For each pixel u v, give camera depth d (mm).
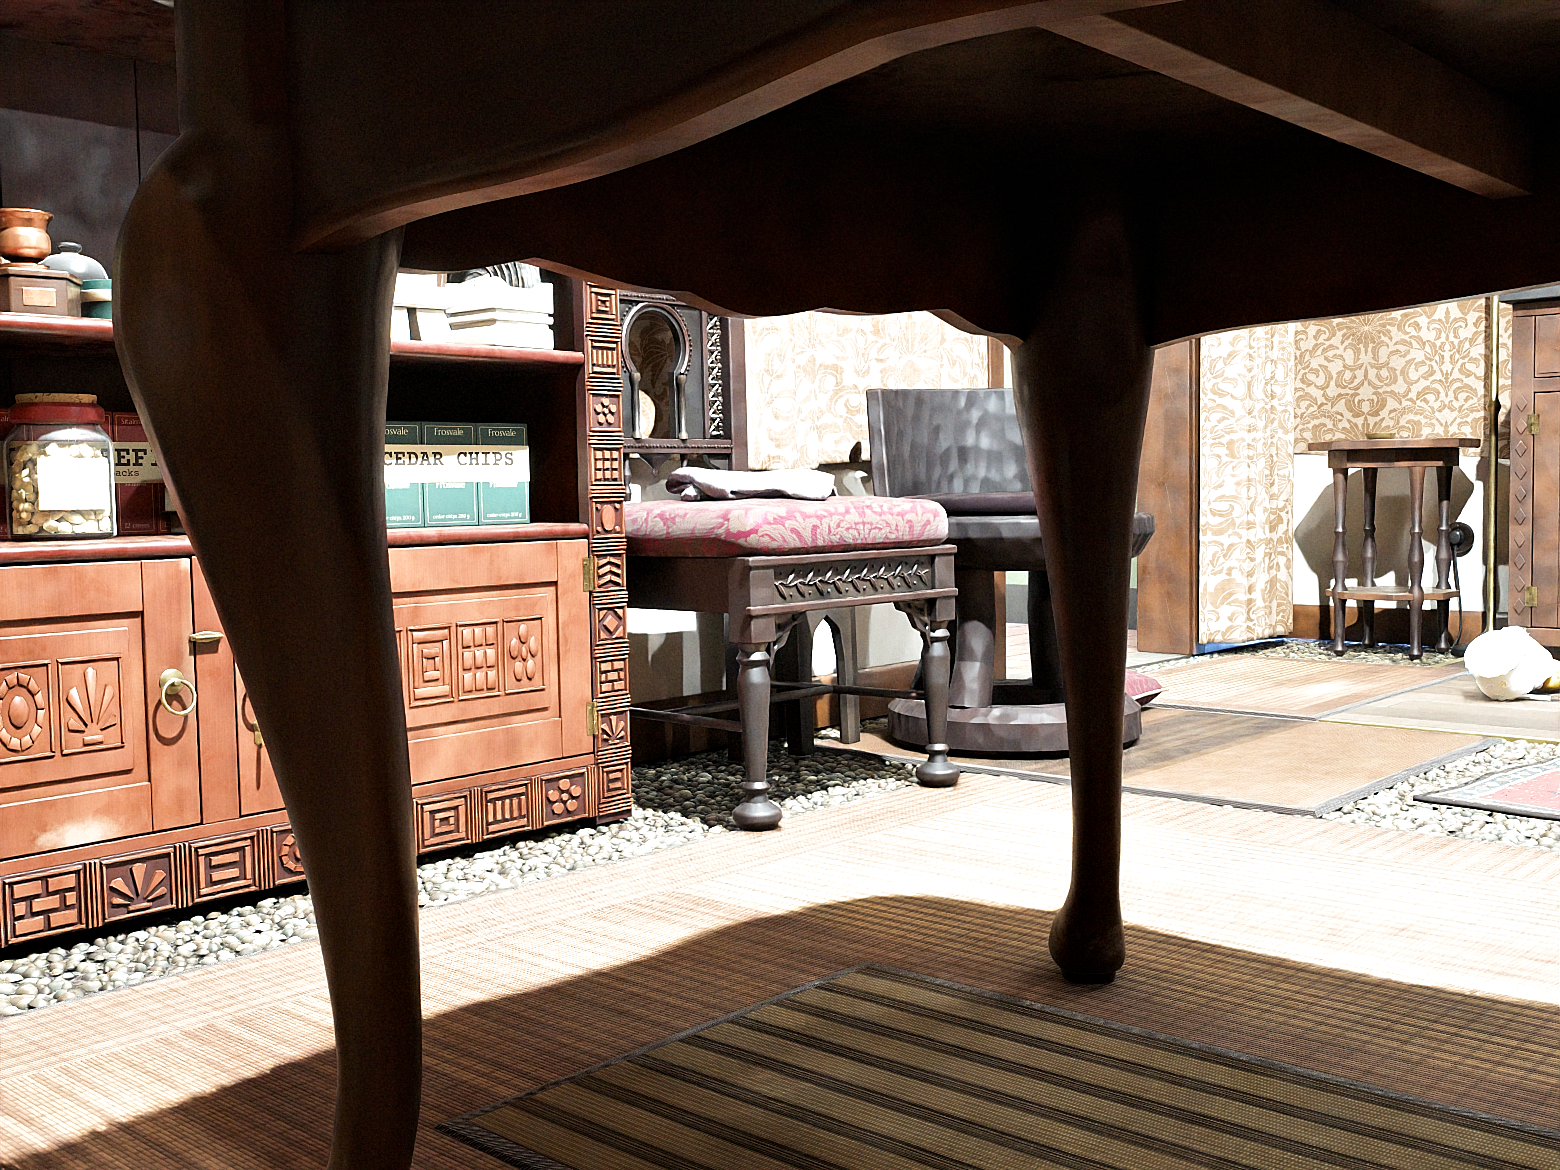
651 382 2608
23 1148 1101
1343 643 4082
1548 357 3515
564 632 2107
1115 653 1374
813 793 2372
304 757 803
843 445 2976
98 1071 1246
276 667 795
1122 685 1380
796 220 1163
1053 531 1390
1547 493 3536
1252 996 1379
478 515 2110
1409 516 4285
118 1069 1250
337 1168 830
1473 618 4175
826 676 3018
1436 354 4206
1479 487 4156
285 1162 1070
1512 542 3592
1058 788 2333
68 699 1613
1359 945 1524
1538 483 3547
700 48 568
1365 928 1581
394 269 823
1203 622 4069
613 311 2149
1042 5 465
